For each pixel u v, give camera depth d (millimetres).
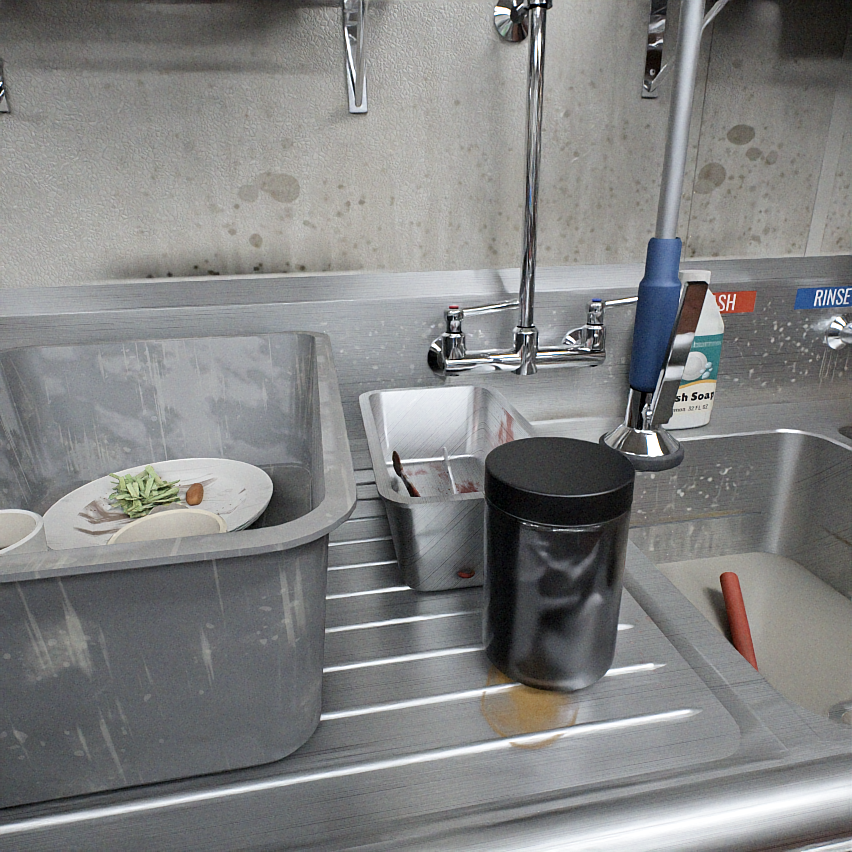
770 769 331
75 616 299
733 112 861
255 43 731
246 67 738
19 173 733
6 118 712
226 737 354
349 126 780
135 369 735
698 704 415
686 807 306
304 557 318
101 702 326
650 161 863
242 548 282
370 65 760
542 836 293
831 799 311
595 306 818
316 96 761
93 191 753
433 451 806
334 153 787
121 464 759
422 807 349
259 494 662
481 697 425
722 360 946
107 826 342
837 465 837
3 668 305
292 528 299
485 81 790
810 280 926
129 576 295
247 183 781
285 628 330
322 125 774
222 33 722
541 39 697
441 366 827
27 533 487
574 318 879
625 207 879
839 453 833
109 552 281
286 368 766
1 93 699
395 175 809
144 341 731
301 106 762
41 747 332
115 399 739
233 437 776
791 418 927
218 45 725
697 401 877
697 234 913
